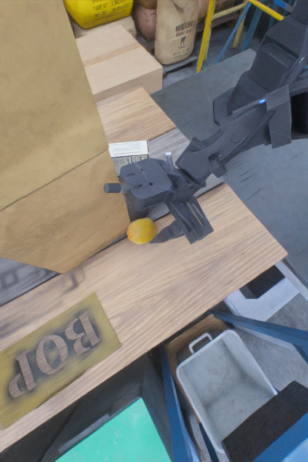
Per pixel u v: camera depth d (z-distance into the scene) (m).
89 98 0.124
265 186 0.450
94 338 0.301
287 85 0.144
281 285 0.874
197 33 2.007
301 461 0.204
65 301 0.322
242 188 0.449
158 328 0.305
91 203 0.217
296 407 0.330
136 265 0.342
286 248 0.395
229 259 0.343
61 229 0.223
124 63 1.004
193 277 0.333
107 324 0.307
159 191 0.187
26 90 0.101
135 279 0.333
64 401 0.273
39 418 0.267
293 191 0.444
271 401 0.370
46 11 0.084
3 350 0.296
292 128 0.186
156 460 0.372
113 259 0.346
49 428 0.583
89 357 0.291
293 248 0.395
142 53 1.033
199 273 0.335
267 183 0.453
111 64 1.003
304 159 0.476
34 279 0.336
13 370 0.287
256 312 0.835
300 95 0.156
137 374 0.553
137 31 1.834
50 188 0.163
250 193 0.444
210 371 0.837
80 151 0.153
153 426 0.390
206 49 1.724
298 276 0.384
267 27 1.867
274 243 0.352
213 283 0.328
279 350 0.972
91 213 0.234
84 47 1.061
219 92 0.569
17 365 0.289
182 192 0.241
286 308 1.042
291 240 0.401
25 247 0.207
